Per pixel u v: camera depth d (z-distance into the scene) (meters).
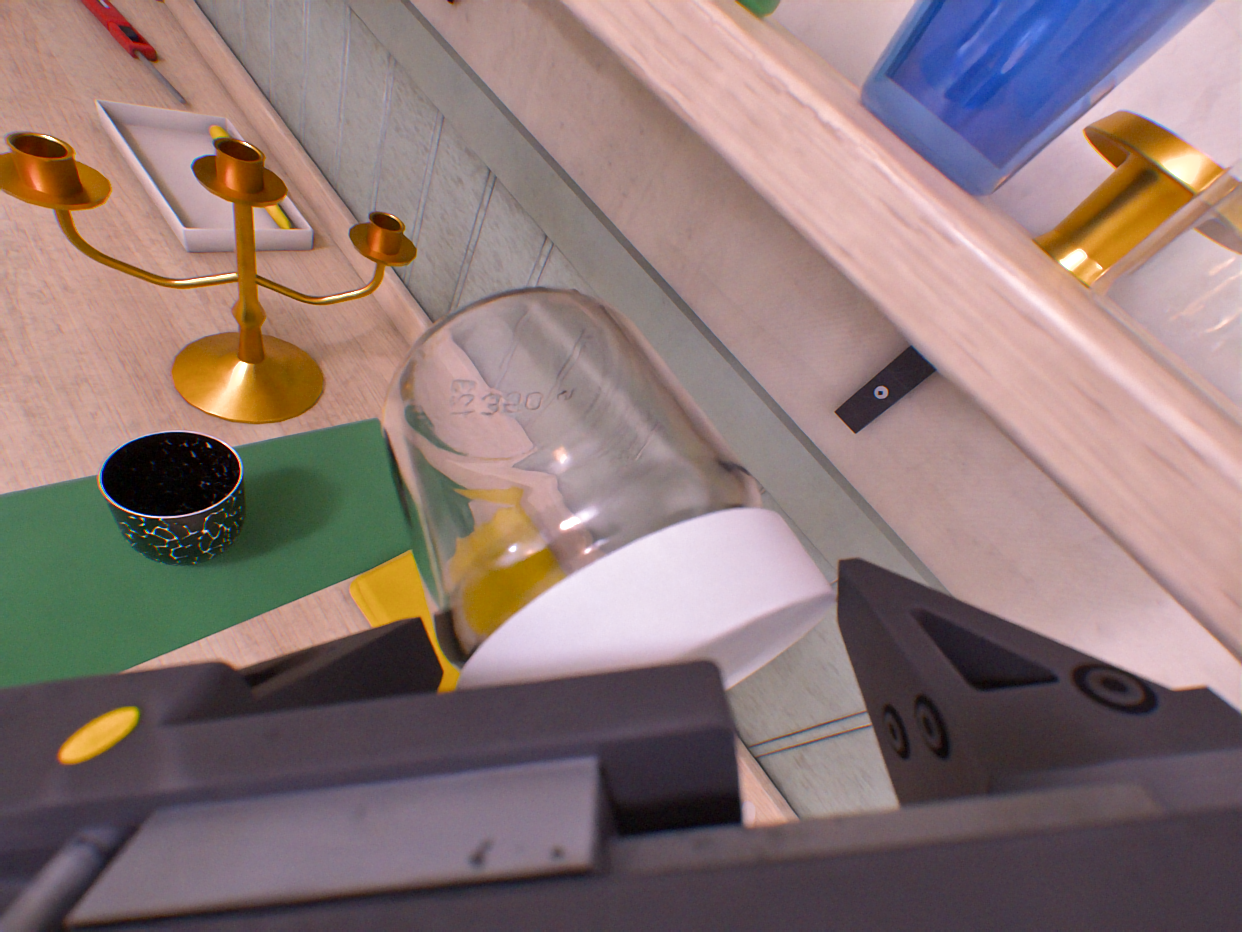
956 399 0.288
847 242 0.098
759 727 0.466
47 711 0.054
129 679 0.057
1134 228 0.171
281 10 0.624
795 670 0.419
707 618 0.074
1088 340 0.081
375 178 0.603
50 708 0.055
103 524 0.384
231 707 0.057
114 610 0.358
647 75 0.114
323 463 0.494
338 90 0.597
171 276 0.534
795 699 0.428
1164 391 0.081
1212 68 0.198
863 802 0.415
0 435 0.386
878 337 0.304
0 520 0.357
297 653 0.084
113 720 0.051
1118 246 0.175
